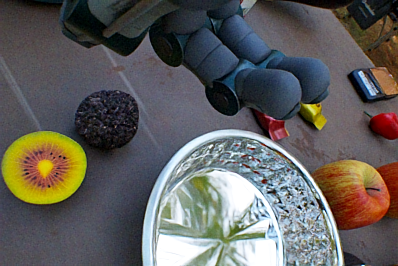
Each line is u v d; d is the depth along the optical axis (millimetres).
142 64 275
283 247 252
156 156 238
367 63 541
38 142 170
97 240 189
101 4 54
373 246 318
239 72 79
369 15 2036
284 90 69
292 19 472
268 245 247
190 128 268
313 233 232
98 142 192
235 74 80
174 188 228
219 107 87
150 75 273
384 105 494
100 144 195
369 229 327
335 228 220
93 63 249
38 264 169
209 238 224
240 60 84
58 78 227
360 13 2071
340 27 556
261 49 90
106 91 197
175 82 285
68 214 188
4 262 162
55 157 173
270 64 87
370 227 330
